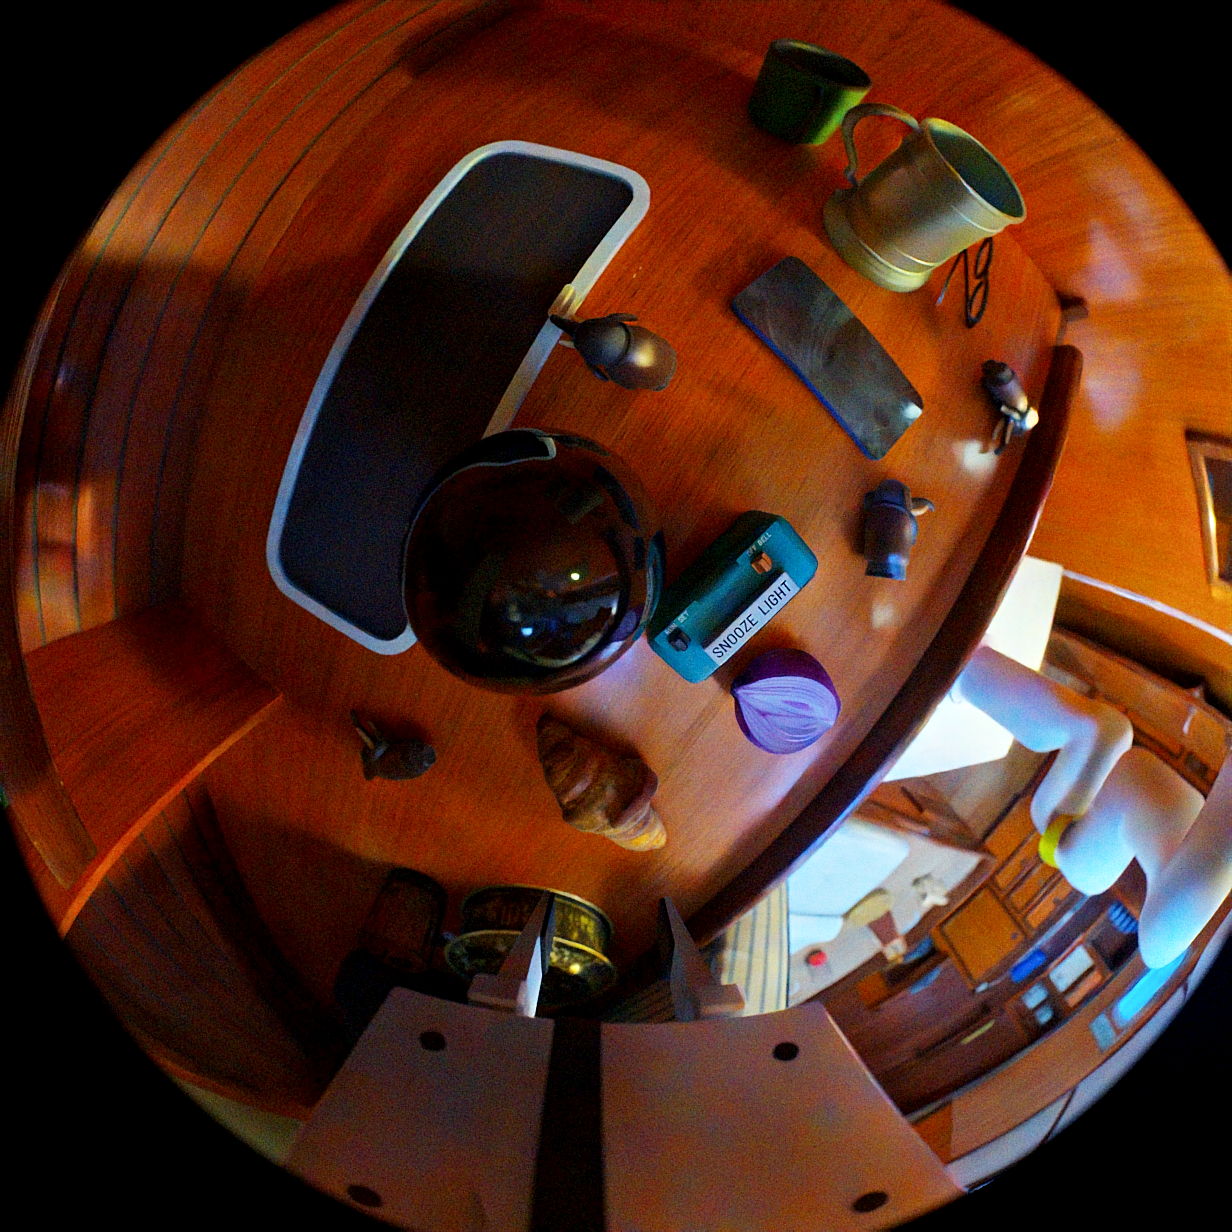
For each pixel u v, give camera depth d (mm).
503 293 223
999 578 263
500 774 317
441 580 89
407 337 221
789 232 217
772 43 82
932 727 555
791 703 263
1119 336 175
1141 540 380
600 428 254
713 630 228
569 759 277
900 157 113
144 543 187
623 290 228
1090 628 807
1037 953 995
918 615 303
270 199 129
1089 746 267
